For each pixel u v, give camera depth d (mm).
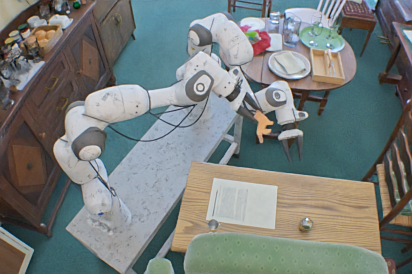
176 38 3331
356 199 1328
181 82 1055
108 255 1346
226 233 975
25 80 1619
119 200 1361
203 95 1015
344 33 3349
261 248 909
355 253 882
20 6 1994
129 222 1441
